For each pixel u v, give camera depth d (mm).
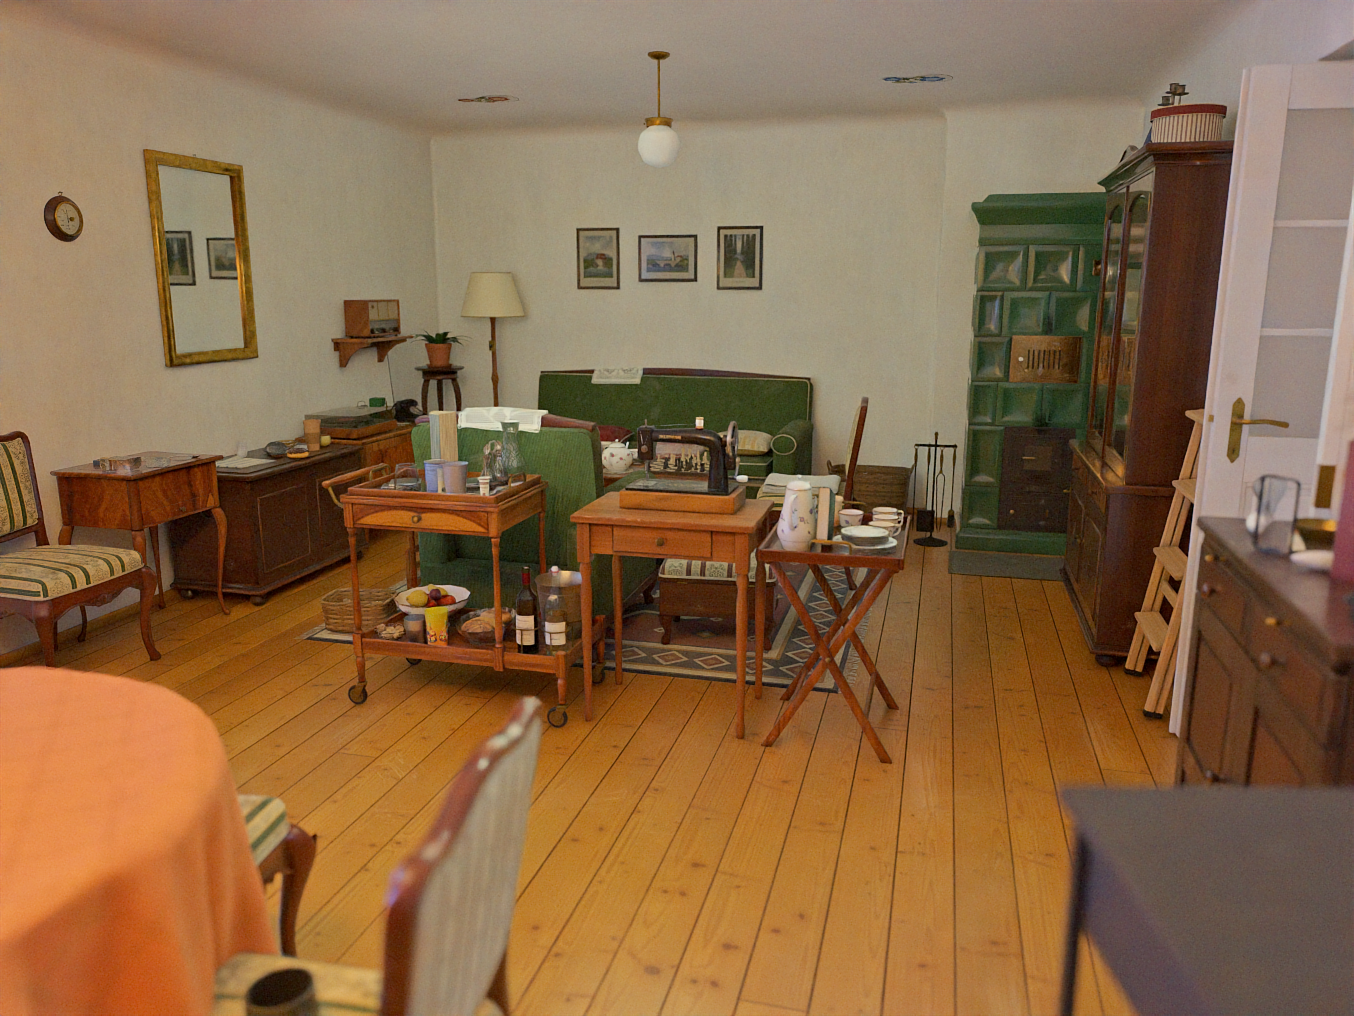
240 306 5063
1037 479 5458
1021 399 5426
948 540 5829
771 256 6403
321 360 5756
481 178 6781
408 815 2788
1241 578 1866
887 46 4333
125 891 1211
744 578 3144
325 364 5796
